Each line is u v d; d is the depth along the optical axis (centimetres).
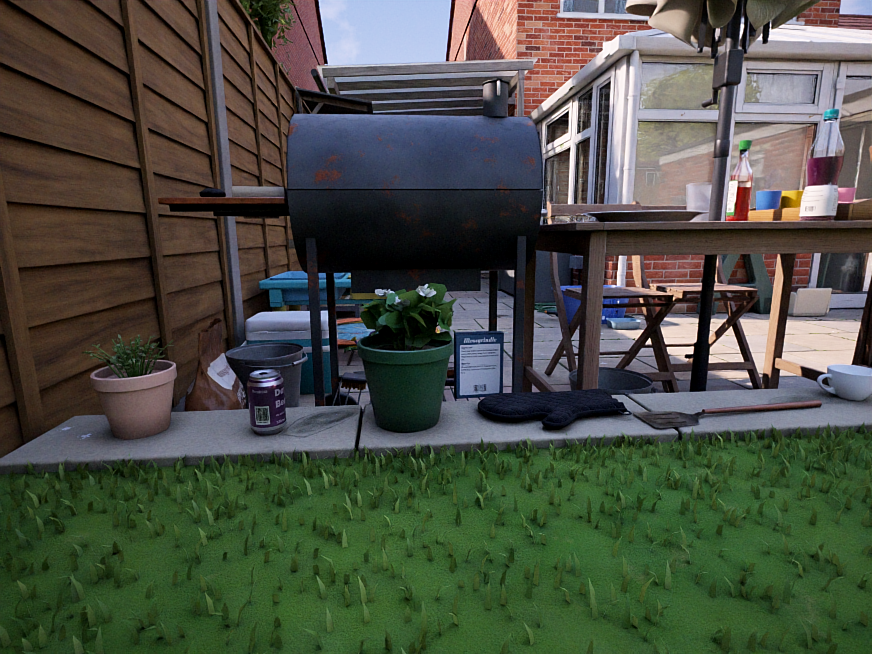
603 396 103.5
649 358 272.0
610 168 413.4
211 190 122.2
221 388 133.0
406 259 129.9
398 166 117.7
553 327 365.8
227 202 117.0
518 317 130.2
